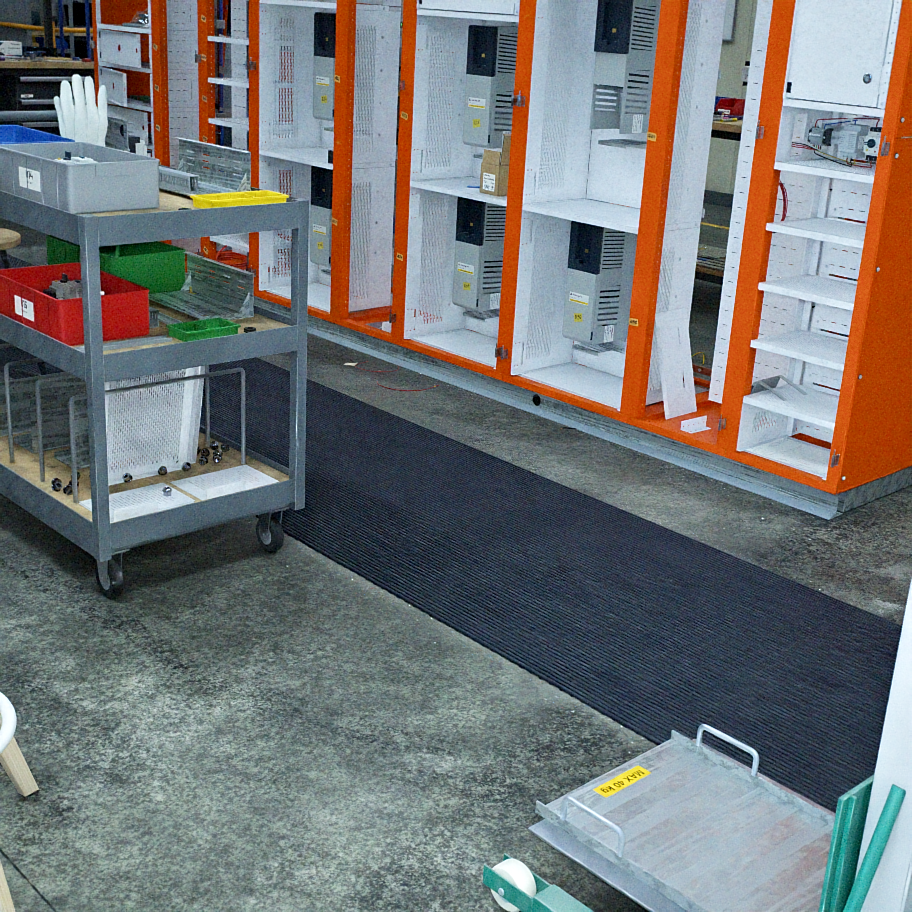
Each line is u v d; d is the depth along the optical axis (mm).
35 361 3324
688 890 1972
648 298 4194
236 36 6234
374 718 2654
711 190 9923
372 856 2231
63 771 2419
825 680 2887
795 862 2051
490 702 2739
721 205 9868
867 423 3825
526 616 3107
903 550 3646
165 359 2947
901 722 1739
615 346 4770
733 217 4358
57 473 3304
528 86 4398
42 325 2983
